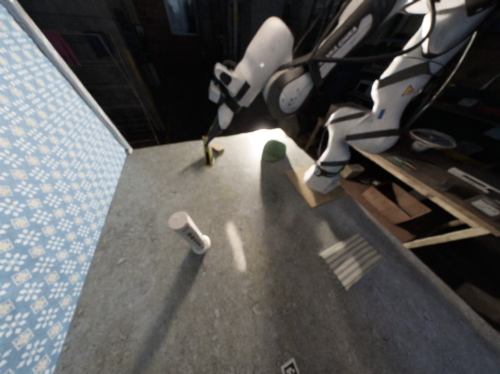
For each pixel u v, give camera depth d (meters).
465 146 1.925
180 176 0.750
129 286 0.426
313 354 0.355
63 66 0.523
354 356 0.356
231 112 0.386
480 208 0.793
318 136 2.800
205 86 4.775
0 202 0.301
